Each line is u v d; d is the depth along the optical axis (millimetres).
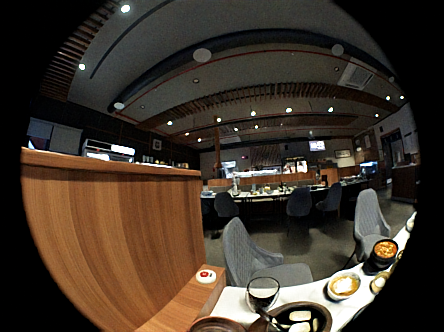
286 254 1276
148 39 796
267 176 3692
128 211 160
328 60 944
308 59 1123
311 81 1631
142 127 3225
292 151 5752
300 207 1728
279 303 179
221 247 1762
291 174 3449
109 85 1304
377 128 1996
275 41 814
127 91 1421
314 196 2178
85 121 1539
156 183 234
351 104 1827
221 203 2320
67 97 779
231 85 2081
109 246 107
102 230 105
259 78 1846
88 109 1532
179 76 1699
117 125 2526
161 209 237
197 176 408
